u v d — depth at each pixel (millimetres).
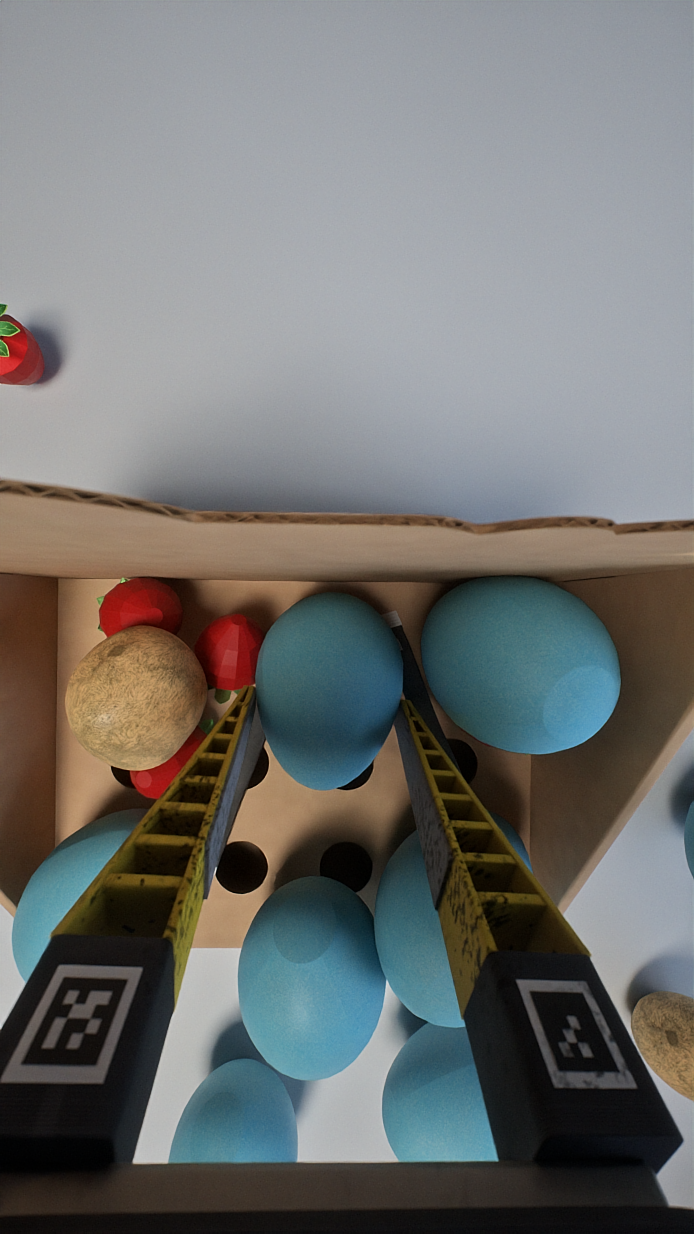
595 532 58
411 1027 230
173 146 232
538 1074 61
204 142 232
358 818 198
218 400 231
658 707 120
